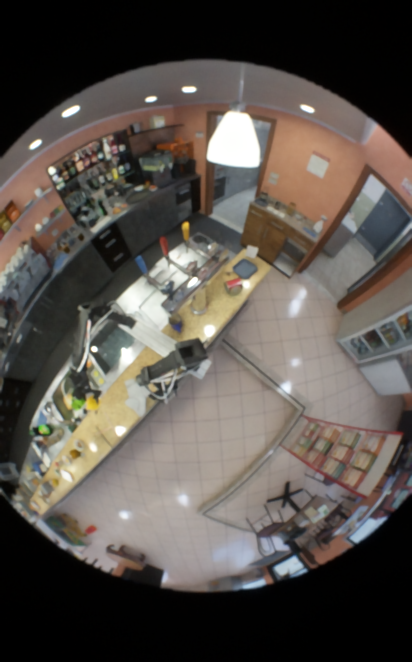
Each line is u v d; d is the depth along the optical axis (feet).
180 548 2.814
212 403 6.270
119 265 7.318
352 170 1.993
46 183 2.313
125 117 2.084
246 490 4.490
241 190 10.692
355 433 2.541
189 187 6.910
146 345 3.402
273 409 6.159
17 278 2.869
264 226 6.185
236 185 9.449
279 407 6.180
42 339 5.202
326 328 6.894
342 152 1.666
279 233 5.933
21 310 3.659
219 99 1.684
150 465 5.225
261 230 6.481
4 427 2.758
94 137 2.188
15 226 2.155
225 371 6.703
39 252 3.616
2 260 2.427
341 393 5.818
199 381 6.557
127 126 2.660
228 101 1.803
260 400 6.302
